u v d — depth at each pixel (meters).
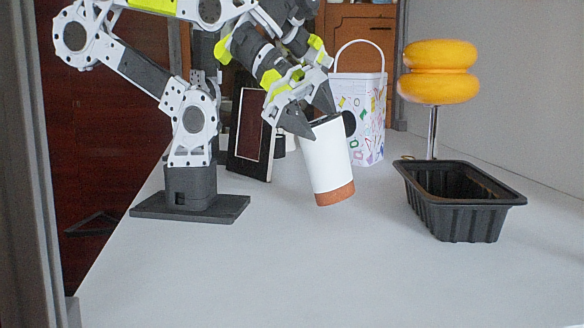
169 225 0.722
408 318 0.462
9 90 0.310
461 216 0.631
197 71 1.116
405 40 1.636
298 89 0.728
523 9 0.998
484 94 1.164
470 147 1.238
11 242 0.336
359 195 0.880
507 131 1.072
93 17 0.684
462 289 0.520
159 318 0.463
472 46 0.915
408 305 0.487
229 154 1.064
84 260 2.239
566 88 0.877
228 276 0.551
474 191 0.762
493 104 1.126
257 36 0.737
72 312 0.407
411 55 0.943
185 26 2.248
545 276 0.548
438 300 0.497
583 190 0.842
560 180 0.901
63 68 2.049
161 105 0.722
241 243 0.650
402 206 0.814
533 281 0.536
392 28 2.431
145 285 0.530
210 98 0.748
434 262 0.590
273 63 0.720
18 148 0.319
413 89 0.934
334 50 2.397
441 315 0.468
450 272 0.562
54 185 2.143
